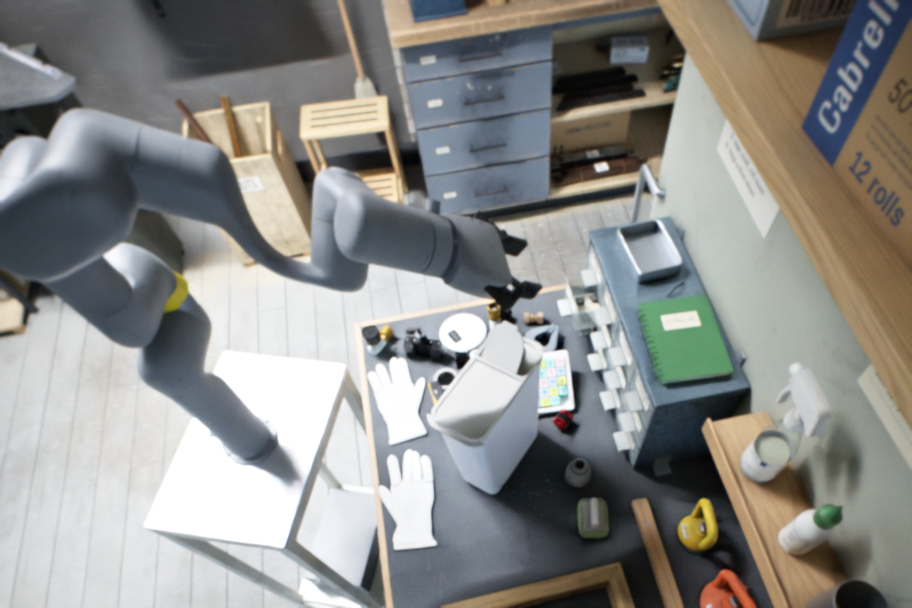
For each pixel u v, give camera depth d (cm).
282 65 238.0
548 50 202.2
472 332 122.4
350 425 223.9
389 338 125.4
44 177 51.3
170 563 201.8
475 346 121.0
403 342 126.4
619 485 109.8
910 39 32.0
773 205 74.7
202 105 245.2
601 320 104.7
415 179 284.2
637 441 104.8
